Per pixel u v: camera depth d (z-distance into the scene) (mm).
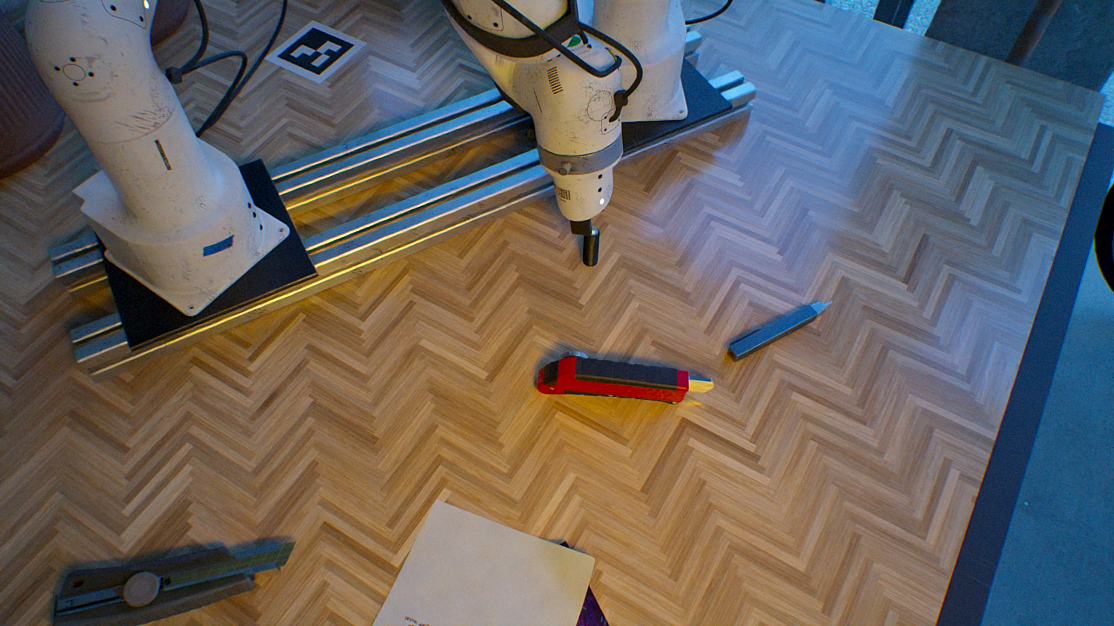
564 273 839
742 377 767
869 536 678
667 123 900
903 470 712
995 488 705
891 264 843
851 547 673
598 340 792
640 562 667
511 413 746
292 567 666
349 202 898
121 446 730
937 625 640
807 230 871
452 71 1024
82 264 798
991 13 1364
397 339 794
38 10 565
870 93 996
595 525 685
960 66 1024
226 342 793
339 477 711
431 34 1068
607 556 670
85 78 585
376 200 899
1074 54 1342
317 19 1088
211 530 685
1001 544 677
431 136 899
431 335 796
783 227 873
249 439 733
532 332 797
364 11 1097
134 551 675
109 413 749
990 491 704
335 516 691
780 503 695
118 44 587
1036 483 1533
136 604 625
